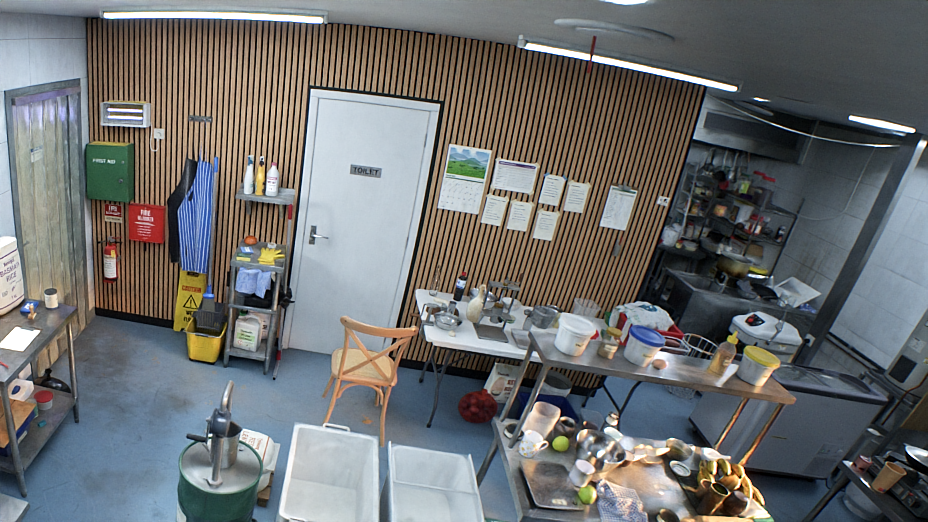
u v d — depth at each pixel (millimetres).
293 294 4067
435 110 3146
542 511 1604
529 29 1770
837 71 873
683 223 4525
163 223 4115
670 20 889
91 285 4597
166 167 3958
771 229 3687
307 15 2343
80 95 3763
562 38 1851
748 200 3730
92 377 3925
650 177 2788
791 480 2496
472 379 3857
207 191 3789
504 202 3240
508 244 3350
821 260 3109
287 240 3628
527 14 1354
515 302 3396
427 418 3457
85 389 3791
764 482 2527
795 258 3413
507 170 3145
